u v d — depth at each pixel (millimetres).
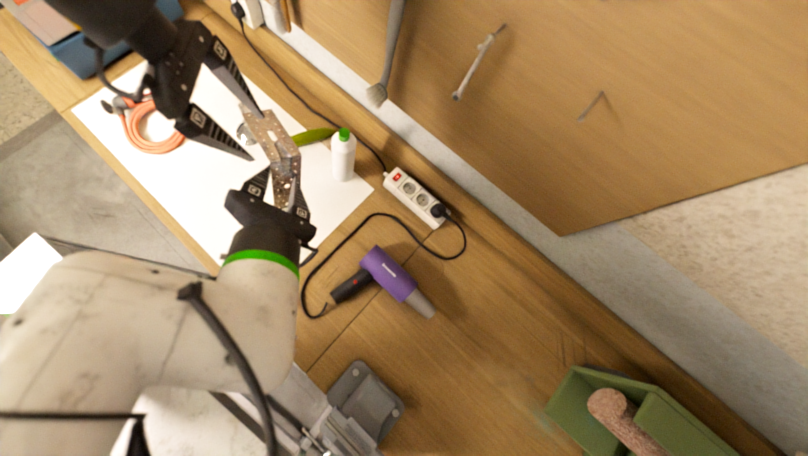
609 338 694
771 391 498
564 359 702
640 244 473
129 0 255
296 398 1457
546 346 708
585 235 541
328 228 764
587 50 325
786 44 232
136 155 796
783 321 401
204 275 1509
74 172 1727
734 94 271
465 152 586
